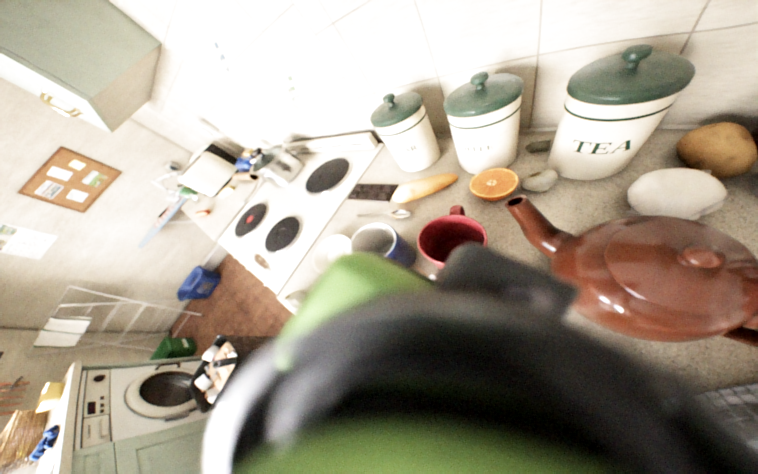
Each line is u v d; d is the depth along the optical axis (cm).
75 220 154.1
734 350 14.4
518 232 29.3
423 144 39.0
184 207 135.9
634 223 15.6
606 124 19.9
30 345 133.5
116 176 164.9
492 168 35.1
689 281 11.5
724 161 18.3
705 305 10.9
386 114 34.3
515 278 5.1
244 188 94.5
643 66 16.3
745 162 17.3
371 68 37.7
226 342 107.6
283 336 5.8
